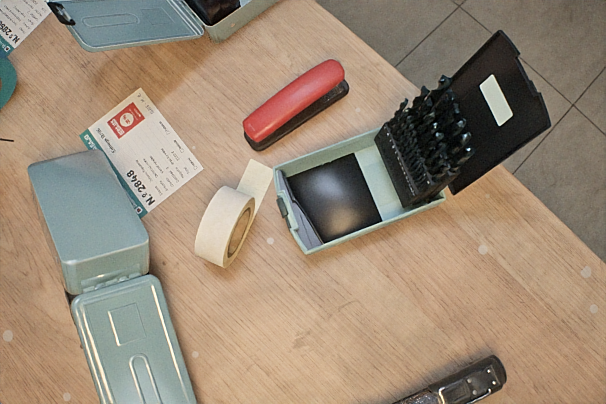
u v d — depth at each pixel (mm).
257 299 744
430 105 629
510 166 1683
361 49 817
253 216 768
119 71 823
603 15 1789
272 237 761
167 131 799
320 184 771
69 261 607
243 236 750
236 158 787
